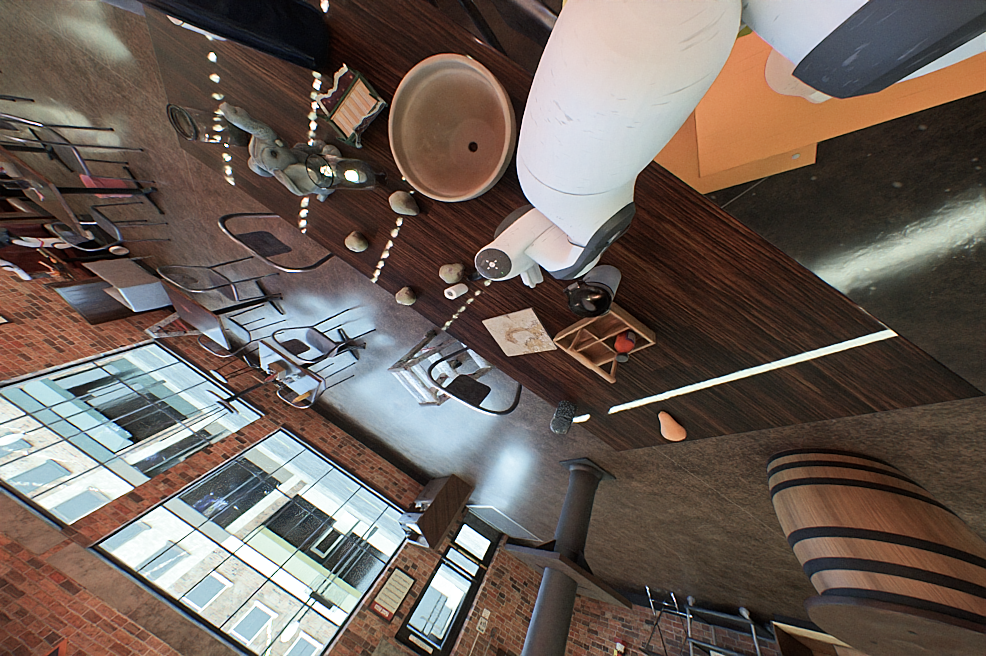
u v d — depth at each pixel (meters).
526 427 2.819
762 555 2.476
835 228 1.061
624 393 0.906
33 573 2.963
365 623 3.830
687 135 1.067
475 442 3.530
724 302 0.622
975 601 0.966
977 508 1.466
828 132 0.482
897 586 1.053
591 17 0.124
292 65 0.705
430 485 4.864
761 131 0.513
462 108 0.581
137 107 2.329
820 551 1.261
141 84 2.145
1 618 2.735
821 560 1.243
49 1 2.023
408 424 4.112
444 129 0.625
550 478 3.273
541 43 0.542
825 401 0.660
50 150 3.442
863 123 0.462
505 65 0.532
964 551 1.080
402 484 5.204
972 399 1.201
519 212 0.443
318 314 3.207
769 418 0.746
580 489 2.521
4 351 3.948
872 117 0.454
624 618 4.285
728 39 0.127
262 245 1.288
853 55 0.113
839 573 1.175
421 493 4.835
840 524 1.266
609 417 1.004
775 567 2.503
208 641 3.175
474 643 4.204
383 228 0.908
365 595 4.092
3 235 3.632
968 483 1.411
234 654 3.197
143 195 3.108
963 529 1.166
